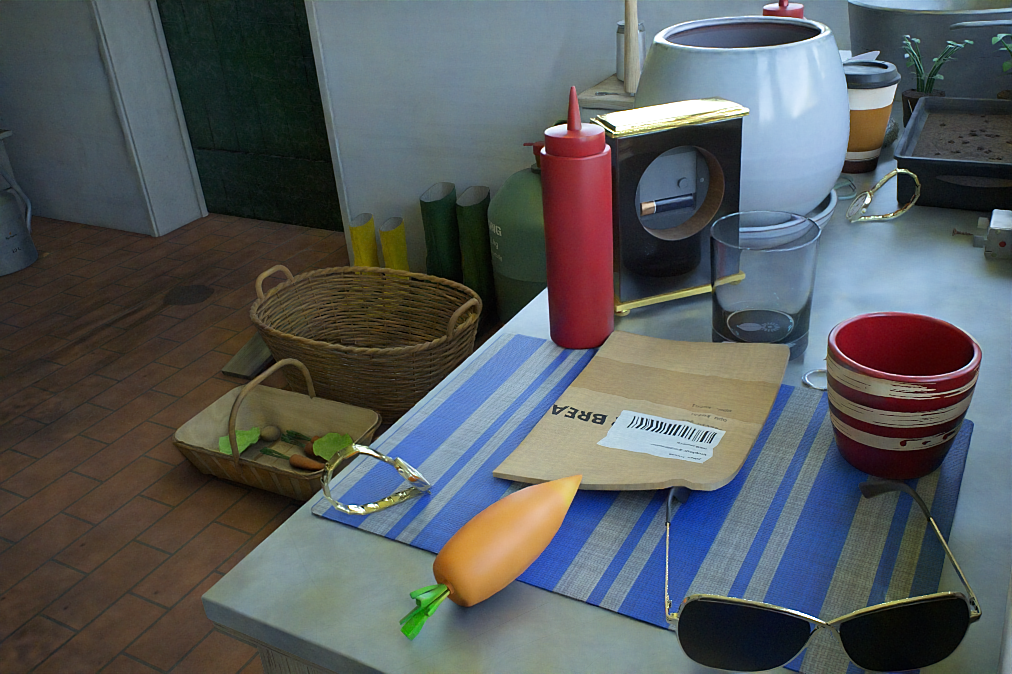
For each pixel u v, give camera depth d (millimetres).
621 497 605
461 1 2489
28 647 1715
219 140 3507
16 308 3064
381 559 573
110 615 1771
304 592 553
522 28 2438
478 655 500
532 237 2308
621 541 568
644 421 672
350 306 2554
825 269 882
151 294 3078
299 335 2503
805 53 851
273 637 536
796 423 663
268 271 2423
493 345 799
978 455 617
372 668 500
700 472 597
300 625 530
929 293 823
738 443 639
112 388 2543
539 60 2456
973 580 520
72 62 3347
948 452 620
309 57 3126
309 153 3318
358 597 546
